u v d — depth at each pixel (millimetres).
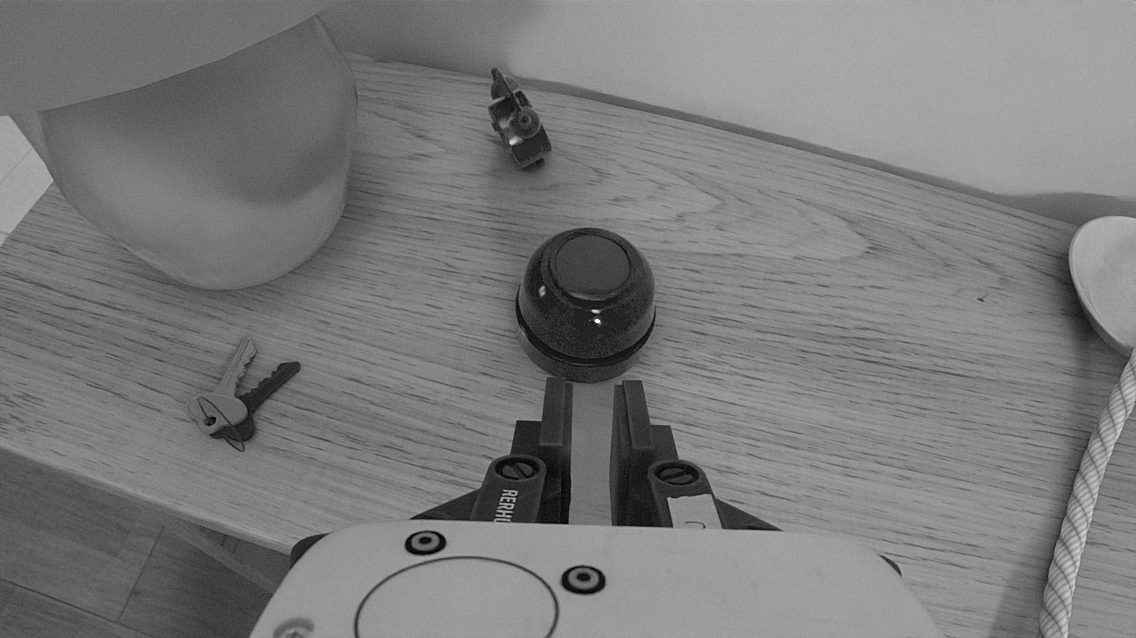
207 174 264
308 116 284
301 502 289
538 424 178
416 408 315
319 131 290
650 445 152
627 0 383
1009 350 350
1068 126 368
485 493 137
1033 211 424
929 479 311
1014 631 276
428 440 308
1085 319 365
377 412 313
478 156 397
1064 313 366
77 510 1051
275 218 296
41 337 321
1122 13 311
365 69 432
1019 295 370
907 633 90
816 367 338
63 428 298
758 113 424
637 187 391
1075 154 382
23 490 1060
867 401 330
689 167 402
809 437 319
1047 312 365
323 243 356
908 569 288
